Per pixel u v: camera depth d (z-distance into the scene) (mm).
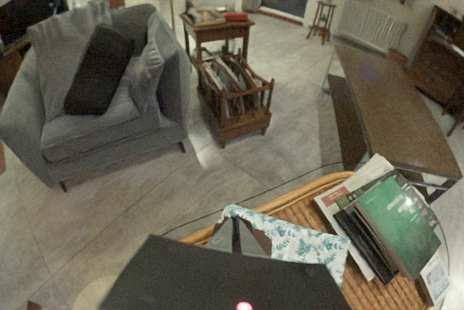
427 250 388
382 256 444
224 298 89
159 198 1107
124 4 2401
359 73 1261
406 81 1304
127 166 1220
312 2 2722
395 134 901
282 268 123
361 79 1209
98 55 896
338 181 650
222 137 1255
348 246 486
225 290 95
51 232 890
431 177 1300
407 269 364
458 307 668
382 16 2215
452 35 1666
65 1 1439
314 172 1280
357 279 460
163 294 82
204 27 1299
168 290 86
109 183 1134
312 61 2252
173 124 1091
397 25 2151
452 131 1583
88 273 801
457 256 890
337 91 1594
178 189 1151
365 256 464
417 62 1911
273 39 2586
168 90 967
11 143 631
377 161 679
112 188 1116
